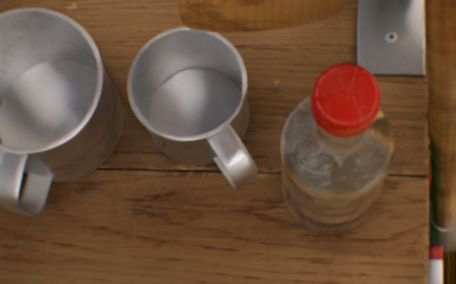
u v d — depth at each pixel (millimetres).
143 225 759
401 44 773
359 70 532
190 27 643
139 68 709
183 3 604
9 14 687
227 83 775
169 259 753
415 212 752
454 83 612
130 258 754
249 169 695
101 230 759
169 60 747
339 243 750
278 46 779
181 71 778
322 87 531
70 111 776
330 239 751
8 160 679
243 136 768
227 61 731
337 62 775
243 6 609
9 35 717
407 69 769
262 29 651
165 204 761
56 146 669
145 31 786
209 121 770
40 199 745
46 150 670
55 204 764
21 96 780
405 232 749
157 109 773
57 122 775
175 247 755
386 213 753
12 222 763
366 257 747
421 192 754
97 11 791
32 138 773
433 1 496
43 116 776
